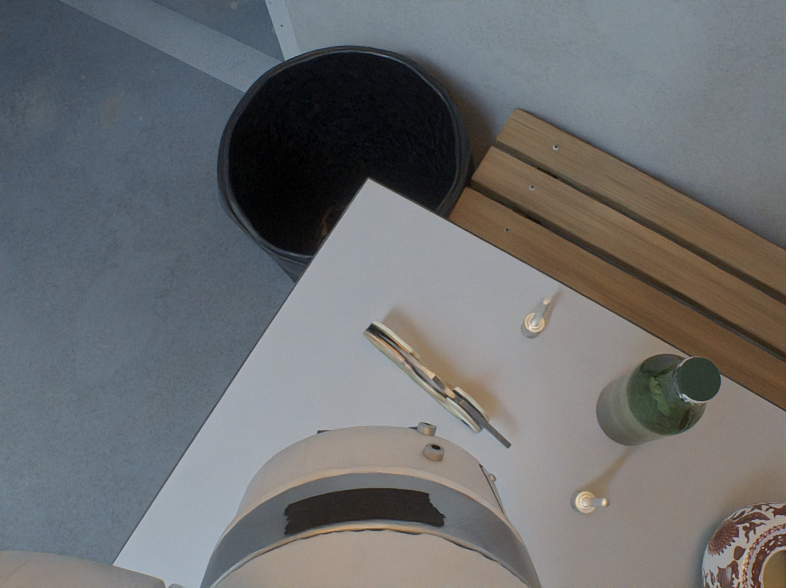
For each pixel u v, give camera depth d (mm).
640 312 841
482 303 551
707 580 429
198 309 1356
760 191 822
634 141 895
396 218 580
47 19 1626
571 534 492
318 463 168
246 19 1567
